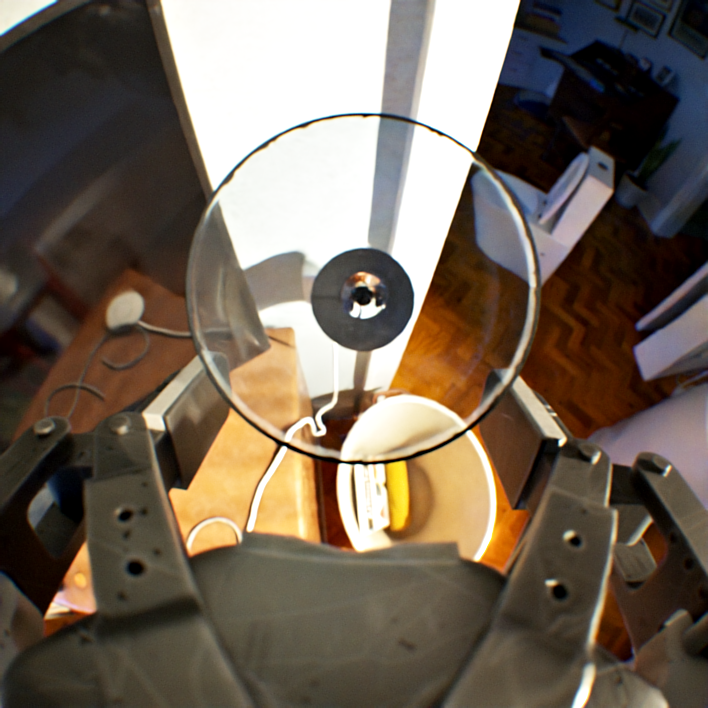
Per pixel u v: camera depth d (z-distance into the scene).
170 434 0.071
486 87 0.268
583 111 1.983
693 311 1.118
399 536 1.119
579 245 1.858
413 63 0.260
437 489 1.143
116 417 0.062
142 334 0.351
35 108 0.117
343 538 1.226
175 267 0.310
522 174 2.108
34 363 0.268
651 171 1.740
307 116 0.313
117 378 0.378
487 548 1.207
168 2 0.167
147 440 0.059
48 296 0.231
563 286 1.717
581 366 1.528
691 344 1.148
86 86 0.131
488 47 0.226
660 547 1.141
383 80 0.279
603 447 1.187
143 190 0.224
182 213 0.266
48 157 0.150
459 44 0.226
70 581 0.446
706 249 2.041
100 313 0.289
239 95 0.277
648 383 1.498
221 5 0.184
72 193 0.184
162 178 0.226
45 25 0.079
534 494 0.069
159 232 0.266
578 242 1.868
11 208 0.154
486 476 0.891
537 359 1.536
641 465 0.055
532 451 0.071
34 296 0.220
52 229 0.192
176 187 0.241
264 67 0.253
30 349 0.253
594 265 1.800
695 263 1.935
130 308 0.311
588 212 1.159
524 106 2.533
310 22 0.215
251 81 0.265
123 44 0.124
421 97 0.278
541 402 0.089
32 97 0.110
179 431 0.075
